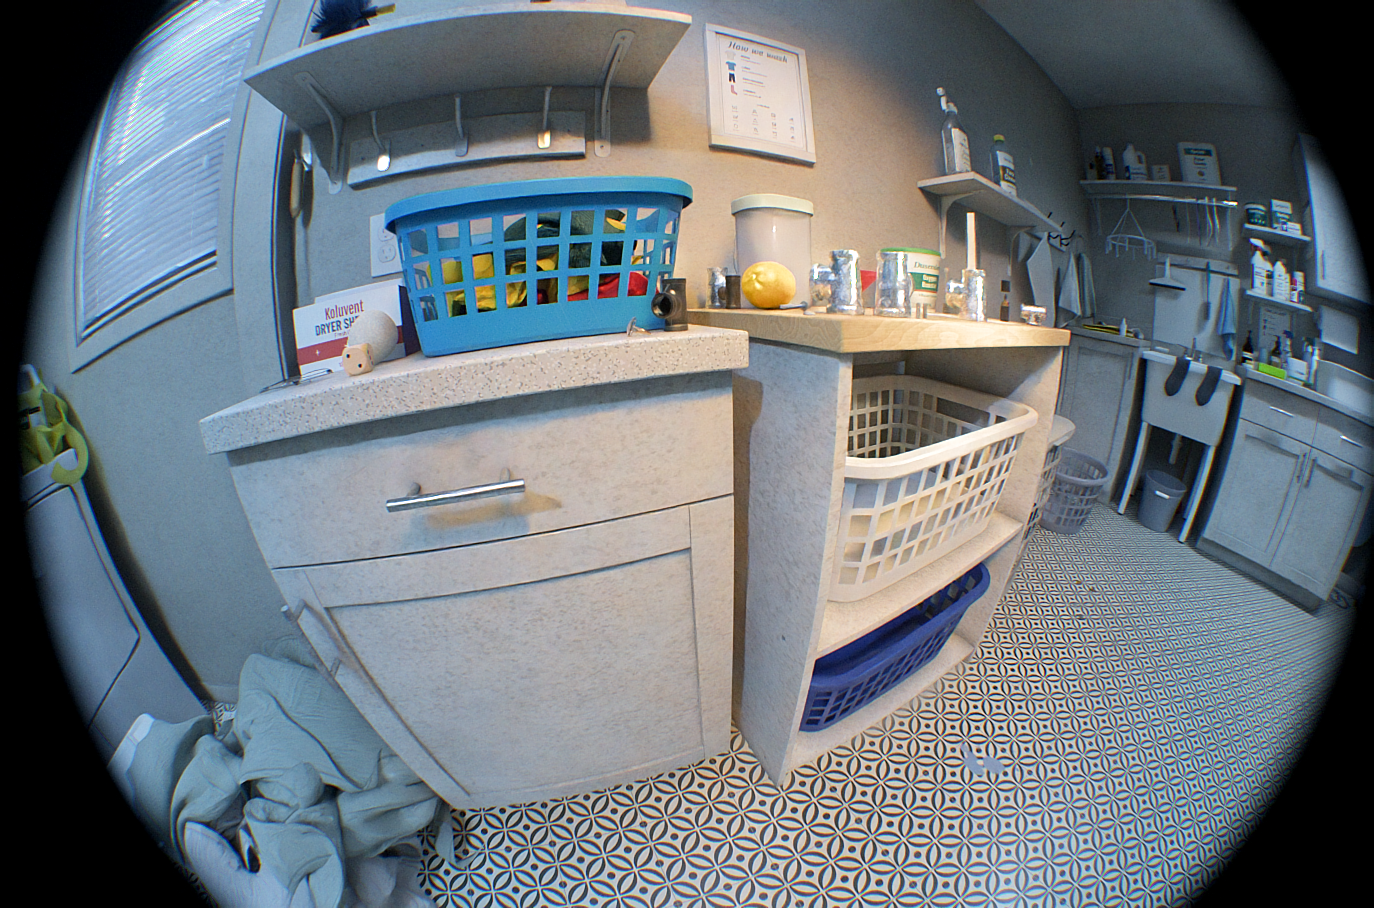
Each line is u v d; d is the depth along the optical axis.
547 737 0.489
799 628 0.501
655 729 0.568
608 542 0.431
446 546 0.359
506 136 0.540
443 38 0.318
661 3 0.550
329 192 0.441
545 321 0.402
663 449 0.426
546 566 0.409
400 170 0.481
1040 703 0.658
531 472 0.377
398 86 0.390
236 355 0.426
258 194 0.334
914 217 0.947
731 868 0.460
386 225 0.306
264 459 0.251
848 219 0.868
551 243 0.372
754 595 0.623
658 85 0.621
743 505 0.616
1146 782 0.280
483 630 0.406
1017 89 1.024
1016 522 0.737
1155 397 1.113
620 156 0.646
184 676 0.370
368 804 0.335
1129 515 1.323
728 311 0.552
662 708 0.556
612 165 0.646
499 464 0.363
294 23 0.215
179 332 0.332
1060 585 1.053
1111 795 0.317
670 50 0.479
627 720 0.537
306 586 0.294
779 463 0.501
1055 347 0.612
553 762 0.510
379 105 0.419
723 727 0.624
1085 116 1.260
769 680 0.610
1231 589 0.582
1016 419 0.596
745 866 0.463
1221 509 0.751
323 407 0.257
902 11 0.737
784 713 0.570
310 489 0.282
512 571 0.395
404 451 0.320
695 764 0.710
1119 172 1.223
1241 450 0.656
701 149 0.696
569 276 0.422
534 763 0.496
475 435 0.346
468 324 0.370
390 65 0.326
